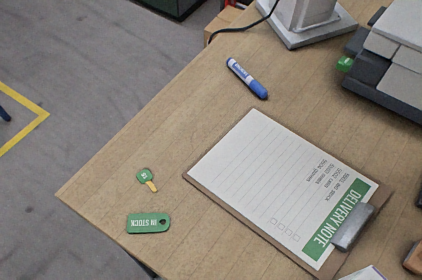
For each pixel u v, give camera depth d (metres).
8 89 1.830
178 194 0.498
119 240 0.467
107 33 2.029
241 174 0.505
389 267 0.444
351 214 0.468
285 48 0.637
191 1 2.012
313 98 0.580
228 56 0.630
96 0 2.177
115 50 1.960
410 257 0.434
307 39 0.627
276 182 0.498
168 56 1.930
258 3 0.680
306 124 0.554
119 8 2.136
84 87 1.830
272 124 0.547
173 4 1.926
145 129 0.554
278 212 0.476
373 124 0.552
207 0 2.160
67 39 2.009
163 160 0.526
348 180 0.498
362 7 0.689
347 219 0.465
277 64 0.618
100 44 1.985
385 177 0.506
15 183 1.560
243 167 0.511
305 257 0.445
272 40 0.648
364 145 0.533
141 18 2.088
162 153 0.532
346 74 0.604
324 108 0.569
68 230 1.450
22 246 1.419
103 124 1.711
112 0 2.174
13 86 1.841
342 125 0.552
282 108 0.570
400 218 0.476
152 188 0.501
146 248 0.461
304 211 0.476
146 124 0.559
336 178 0.500
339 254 0.449
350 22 0.645
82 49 1.968
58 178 1.569
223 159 0.518
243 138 0.535
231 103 0.577
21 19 2.101
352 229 0.450
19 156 1.629
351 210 0.476
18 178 1.572
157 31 2.030
